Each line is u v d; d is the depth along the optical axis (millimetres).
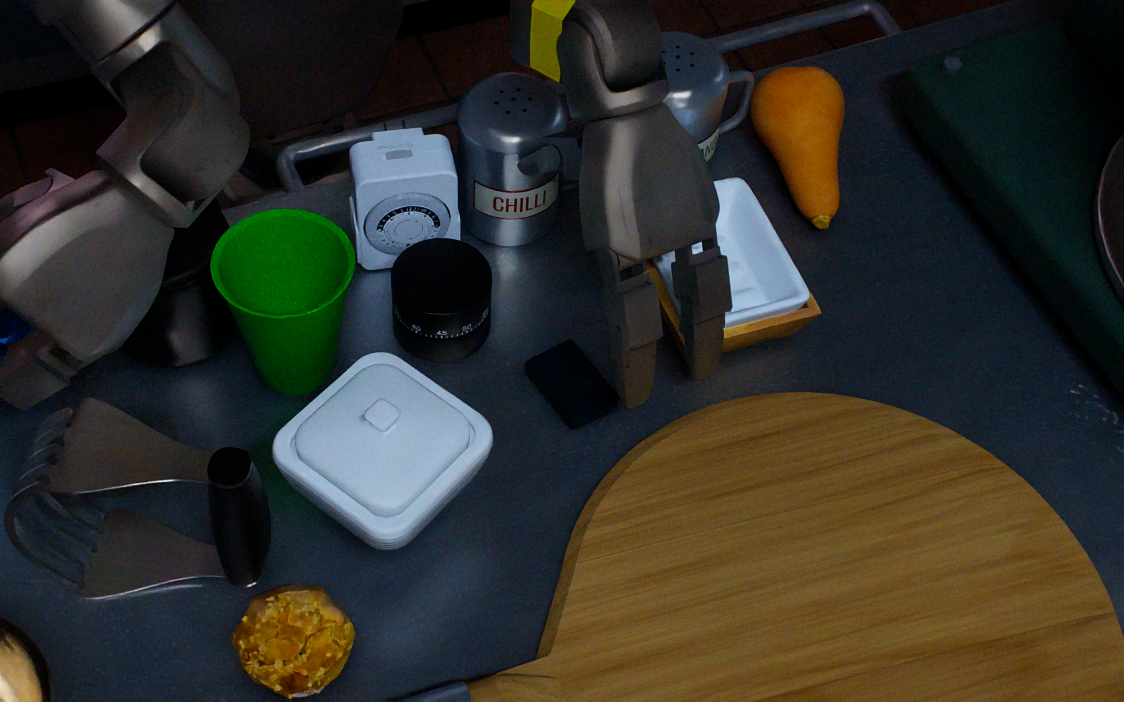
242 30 1146
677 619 935
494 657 924
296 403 1024
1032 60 1171
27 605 929
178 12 883
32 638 917
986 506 1001
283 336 958
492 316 1076
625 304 932
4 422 1003
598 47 915
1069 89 1154
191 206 892
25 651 830
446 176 1036
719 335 994
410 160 1037
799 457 1012
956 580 967
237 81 1186
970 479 1012
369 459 901
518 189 1068
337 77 1226
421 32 2560
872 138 1200
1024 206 1087
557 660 914
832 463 1011
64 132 2388
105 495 975
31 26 2273
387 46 1237
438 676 915
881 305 1102
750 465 1006
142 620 927
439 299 1018
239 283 993
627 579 949
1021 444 1038
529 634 934
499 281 1095
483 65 2532
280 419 1016
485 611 941
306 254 1004
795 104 1132
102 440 866
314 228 987
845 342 1080
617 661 916
